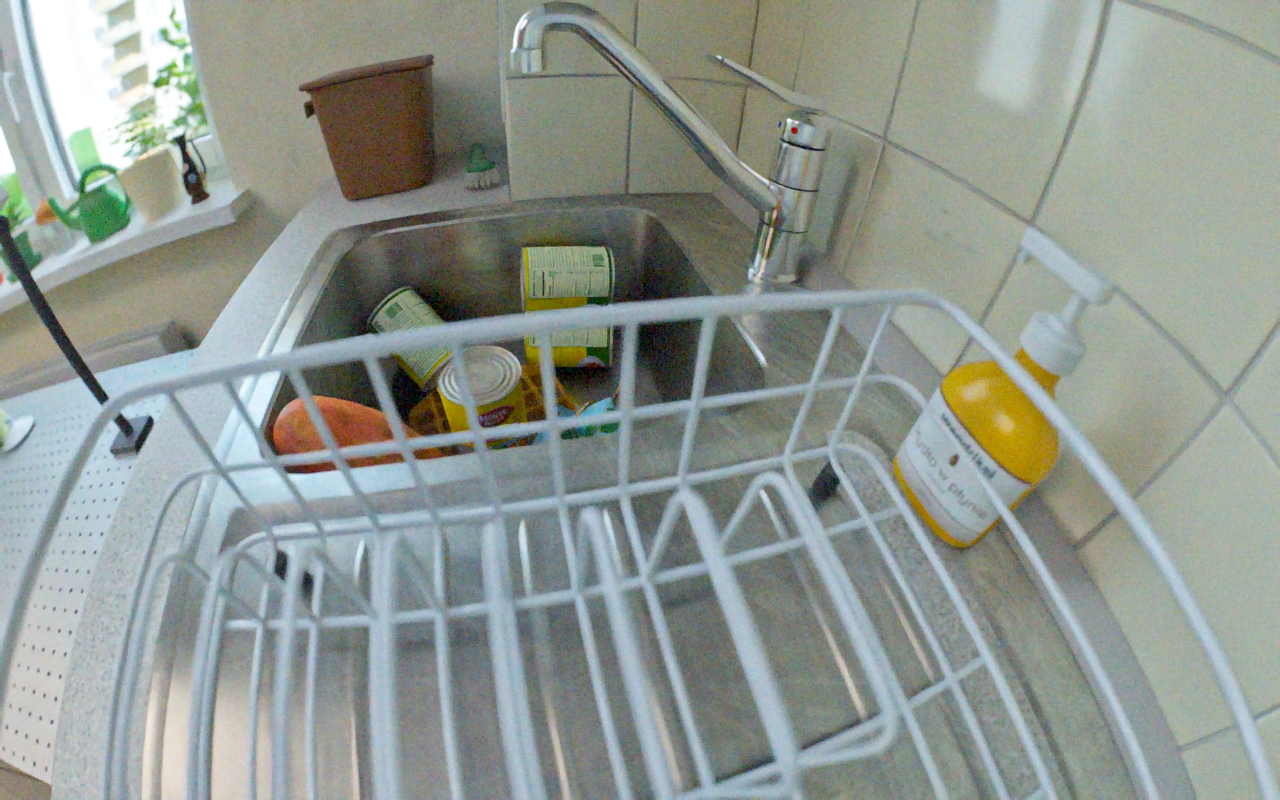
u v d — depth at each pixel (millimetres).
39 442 373
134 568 171
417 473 178
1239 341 90
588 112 471
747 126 507
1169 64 85
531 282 485
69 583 258
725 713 169
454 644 185
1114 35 106
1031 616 185
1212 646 58
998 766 135
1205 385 111
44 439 379
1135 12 88
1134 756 73
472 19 564
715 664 186
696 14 407
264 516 214
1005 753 137
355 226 477
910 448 238
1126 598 152
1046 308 205
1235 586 86
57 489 79
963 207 251
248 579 189
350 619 166
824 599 208
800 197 351
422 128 517
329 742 143
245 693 148
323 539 186
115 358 638
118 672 83
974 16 185
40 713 152
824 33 329
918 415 300
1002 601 194
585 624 174
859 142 335
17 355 565
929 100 250
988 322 251
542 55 248
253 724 122
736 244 466
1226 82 60
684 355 475
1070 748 127
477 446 177
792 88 403
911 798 134
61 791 67
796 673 182
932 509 222
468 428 380
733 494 253
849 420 290
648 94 282
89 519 318
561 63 423
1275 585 64
